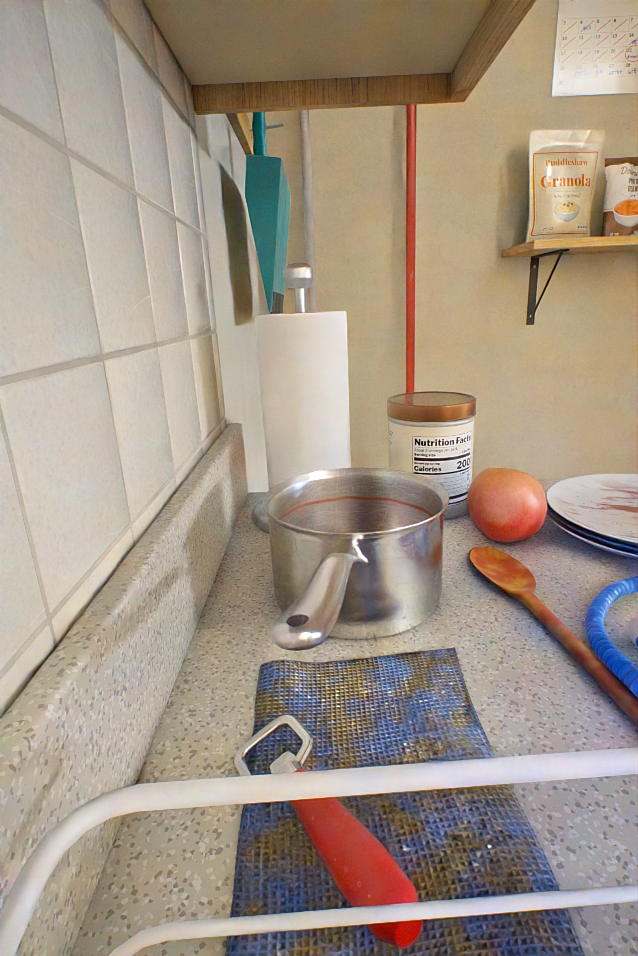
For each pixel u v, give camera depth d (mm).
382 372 1467
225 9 426
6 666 208
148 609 309
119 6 364
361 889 190
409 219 1289
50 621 242
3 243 217
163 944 209
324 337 532
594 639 356
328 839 213
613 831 245
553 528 568
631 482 617
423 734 301
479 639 388
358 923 148
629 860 232
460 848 238
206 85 566
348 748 295
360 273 1387
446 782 134
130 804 132
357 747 295
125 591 282
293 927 147
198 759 295
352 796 266
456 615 419
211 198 658
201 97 569
